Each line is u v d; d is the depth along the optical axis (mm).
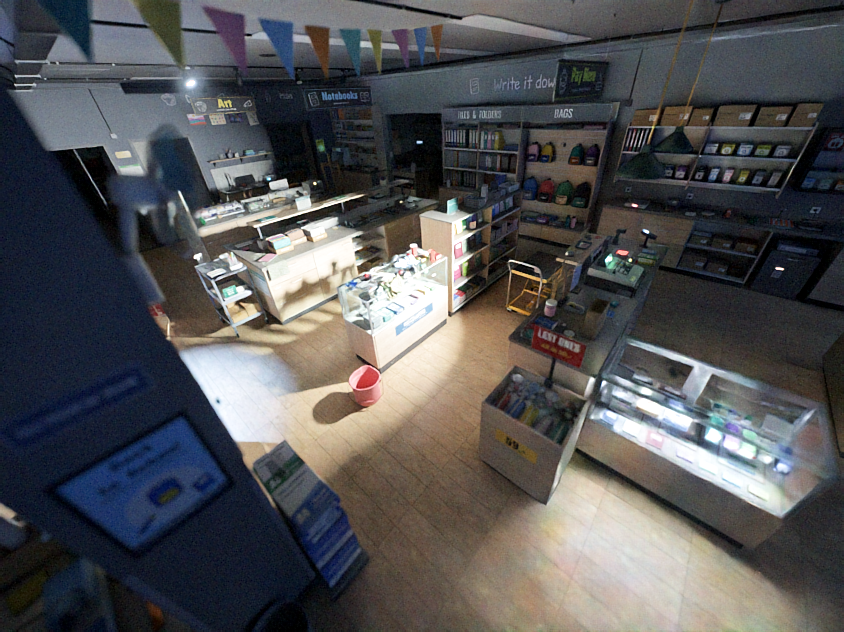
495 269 4794
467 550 2073
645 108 4664
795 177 4009
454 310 4179
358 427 2893
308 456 2680
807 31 3510
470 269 4389
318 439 2810
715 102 4183
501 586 1914
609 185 5388
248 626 1618
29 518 830
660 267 5039
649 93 4566
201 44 2798
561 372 2302
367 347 3322
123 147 6108
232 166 7520
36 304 716
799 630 1707
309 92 4068
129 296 833
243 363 3697
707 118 4123
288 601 1672
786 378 3122
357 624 1807
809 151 3850
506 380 2387
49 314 736
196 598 1316
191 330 4302
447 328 4058
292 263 4029
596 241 3363
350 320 3352
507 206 4581
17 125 621
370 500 2361
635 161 2016
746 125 3927
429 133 11097
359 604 1878
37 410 771
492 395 2255
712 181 4389
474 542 2108
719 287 4543
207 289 4092
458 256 3994
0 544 1327
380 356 3318
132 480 979
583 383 2216
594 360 2218
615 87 4786
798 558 1959
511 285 4880
